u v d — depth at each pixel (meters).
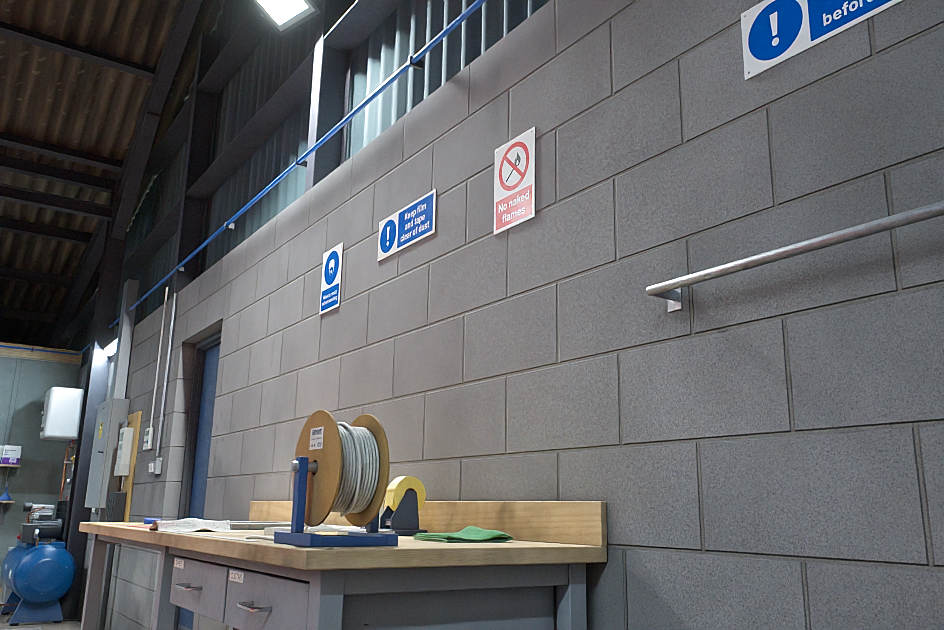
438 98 2.869
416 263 2.821
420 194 2.874
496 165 2.478
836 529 1.401
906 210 1.383
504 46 2.550
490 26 3.112
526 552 1.713
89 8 6.640
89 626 3.244
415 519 2.321
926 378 1.313
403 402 2.749
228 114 6.197
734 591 1.552
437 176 2.789
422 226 2.818
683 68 1.877
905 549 1.300
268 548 1.590
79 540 7.085
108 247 7.680
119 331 6.872
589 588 1.877
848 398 1.418
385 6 3.812
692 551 1.648
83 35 6.810
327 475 1.611
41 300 10.511
